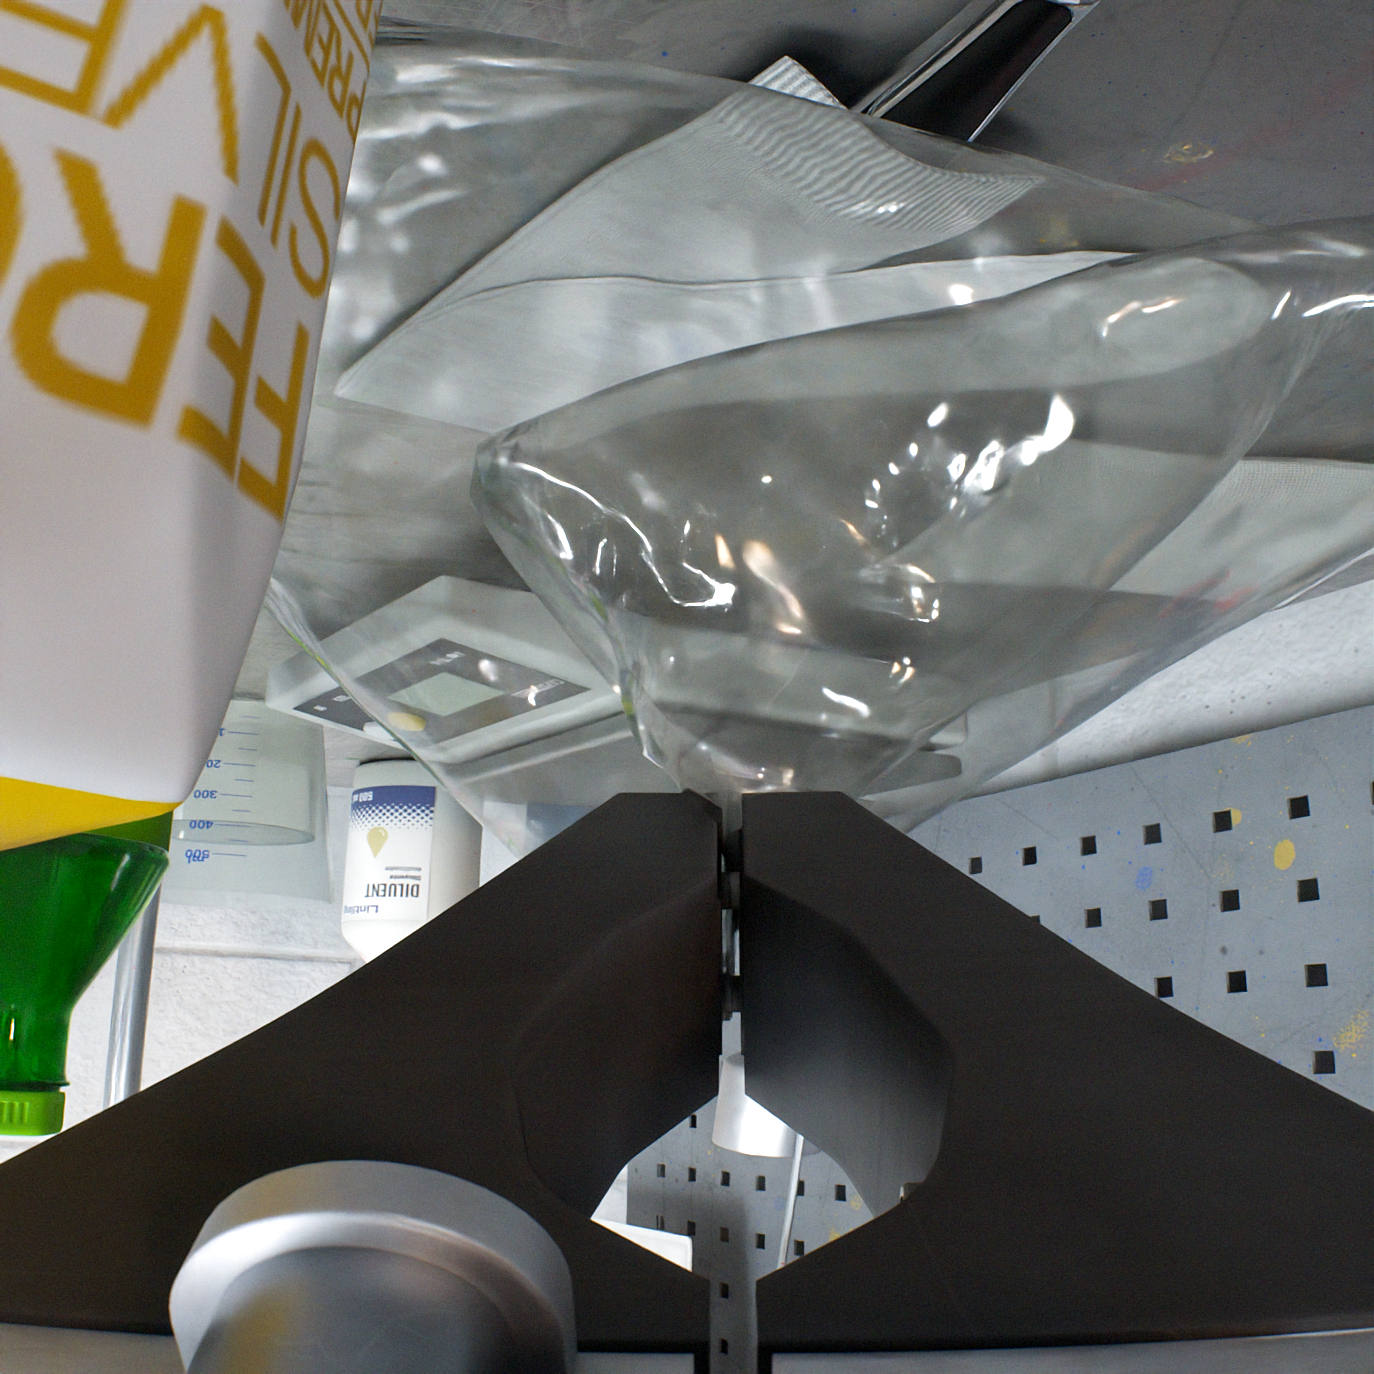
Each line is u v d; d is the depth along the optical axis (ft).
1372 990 1.683
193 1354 0.196
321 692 2.024
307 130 0.293
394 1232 0.187
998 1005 0.316
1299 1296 0.214
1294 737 1.868
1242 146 0.941
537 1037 0.313
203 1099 0.278
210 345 0.244
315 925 4.356
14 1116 1.066
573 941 0.351
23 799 0.232
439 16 0.828
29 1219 0.236
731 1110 2.436
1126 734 2.234
